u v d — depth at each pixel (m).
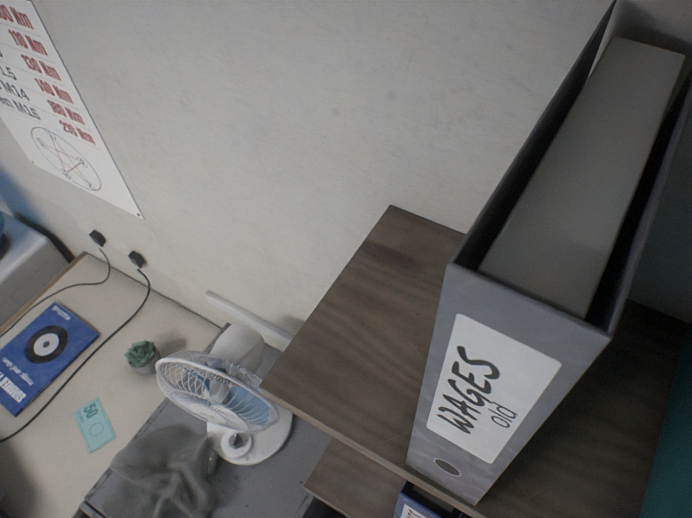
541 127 0.288
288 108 0.647
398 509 0.637
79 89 0.900
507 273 0.234
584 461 0.470
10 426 1.318
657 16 0.362
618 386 0.513
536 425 0.279
